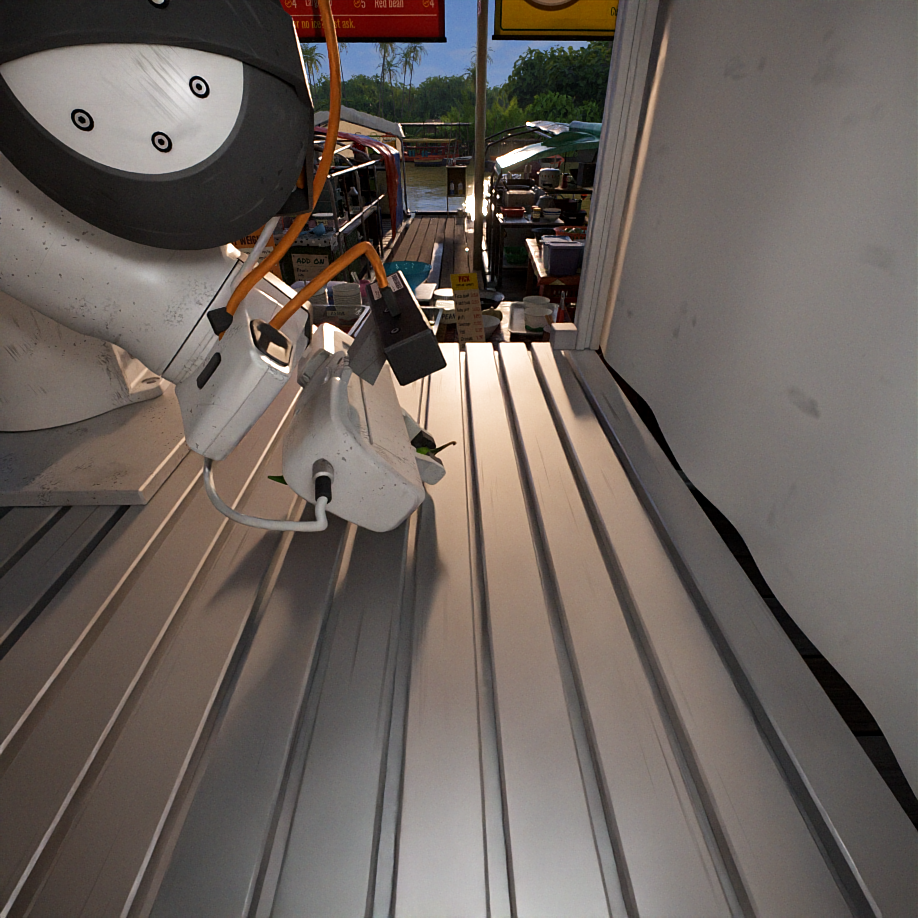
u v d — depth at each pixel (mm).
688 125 373
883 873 172
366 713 222
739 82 315
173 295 232
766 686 233
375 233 5038
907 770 198
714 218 347
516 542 315
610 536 320
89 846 179
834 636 238
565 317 2062
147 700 226
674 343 415
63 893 168
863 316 220
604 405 475
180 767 202
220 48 128
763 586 1393
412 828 185
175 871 173
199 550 309
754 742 211
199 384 236
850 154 221
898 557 203
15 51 116
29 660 243
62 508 346
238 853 178
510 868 175
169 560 301
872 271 215
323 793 195
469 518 352
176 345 240
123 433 402
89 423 416
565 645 265
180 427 410
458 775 200
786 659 245
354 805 191
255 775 200
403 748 210
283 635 256
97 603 273
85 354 409
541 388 532
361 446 247
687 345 386
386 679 236
